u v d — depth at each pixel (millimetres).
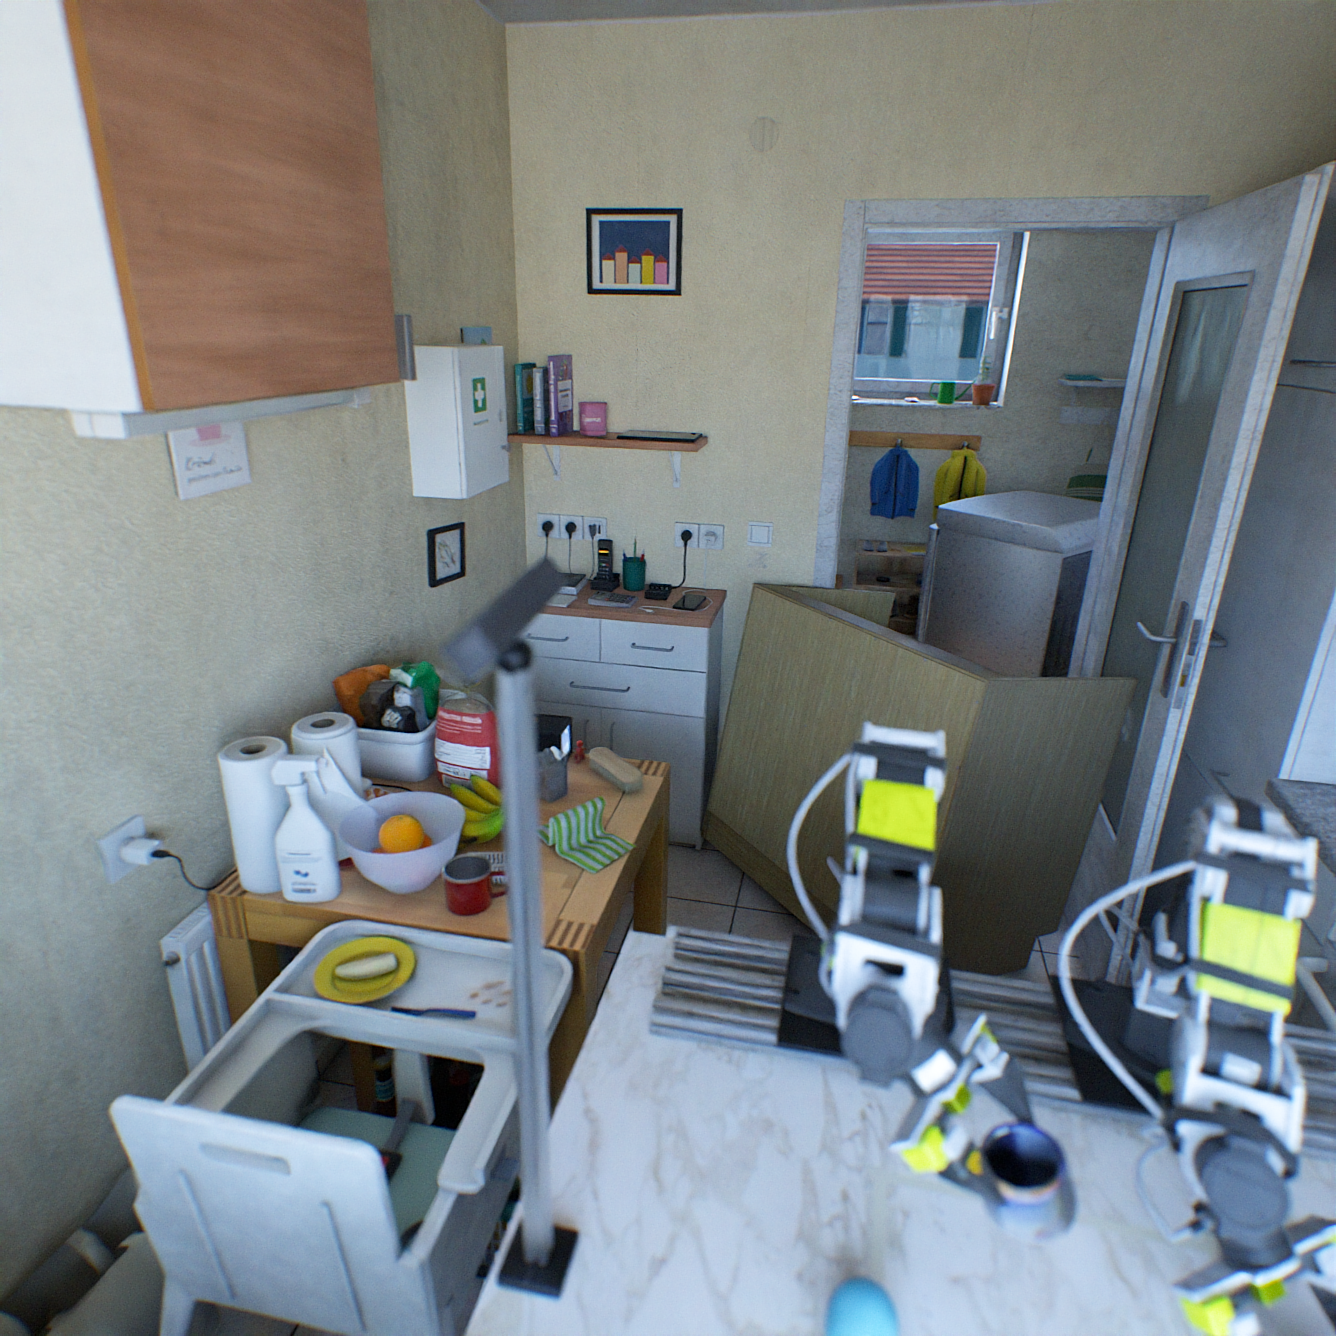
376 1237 1020
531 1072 740
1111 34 2375
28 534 1278
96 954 1471
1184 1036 775
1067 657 3862
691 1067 1052
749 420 2905
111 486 1410
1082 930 2627
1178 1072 775
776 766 2698
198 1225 1077
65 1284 1469
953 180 2559
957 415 4764
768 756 2729
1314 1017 1657
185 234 1082
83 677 1392
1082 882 2676
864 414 4858
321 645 2012
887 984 746
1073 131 2463
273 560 1817
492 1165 1140
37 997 1369
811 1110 999
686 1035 1088
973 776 2157
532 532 3196
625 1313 794
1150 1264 848
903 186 2589
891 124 2543
